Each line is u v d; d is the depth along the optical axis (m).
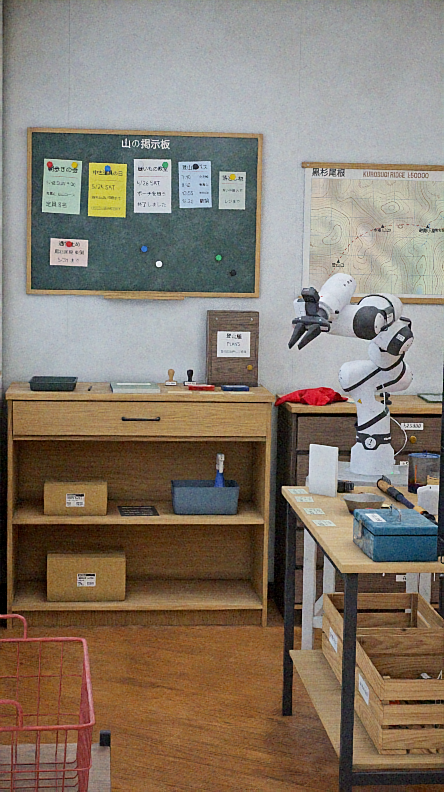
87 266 5.521
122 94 5.475
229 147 5.523
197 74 5.494
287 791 3.712
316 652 4.257
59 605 5.236
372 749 3.441
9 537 5.185
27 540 5.608
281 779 3.794
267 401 5.195
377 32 5.543
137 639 5.113
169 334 5.595
